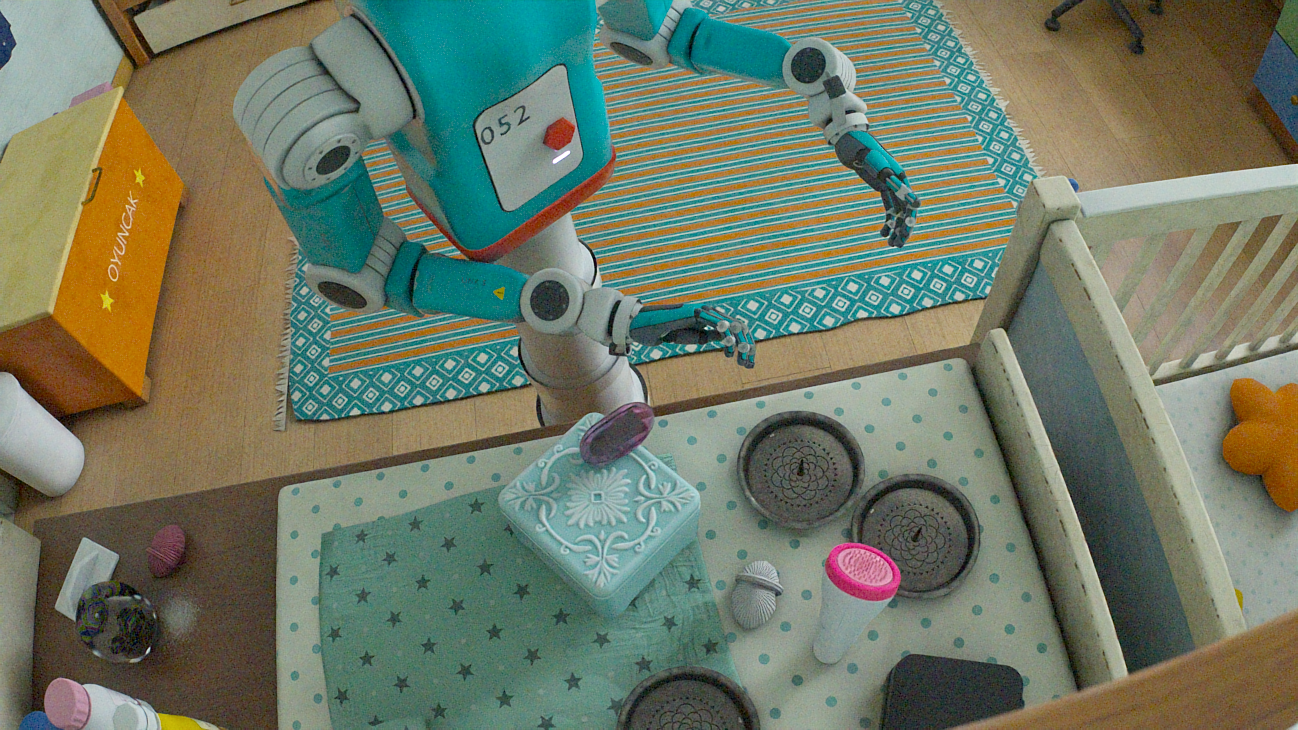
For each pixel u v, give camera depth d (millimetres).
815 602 673
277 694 676
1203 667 183
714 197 2031
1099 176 1968
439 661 677
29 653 719
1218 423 1113
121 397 1877
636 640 672
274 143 531
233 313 2031
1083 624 605
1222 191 794
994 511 692
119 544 785
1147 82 2127
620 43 845
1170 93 2101
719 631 668
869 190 1997
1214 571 590
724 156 2095
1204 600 590
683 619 676
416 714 656
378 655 684
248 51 2615
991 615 649
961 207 1946
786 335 1829
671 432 762
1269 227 1845
